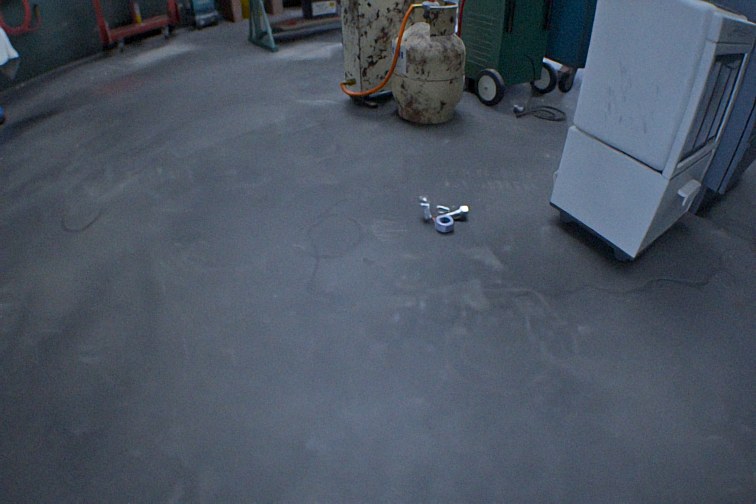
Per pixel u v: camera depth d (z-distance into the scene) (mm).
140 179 1178
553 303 763
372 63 1411
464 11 1440
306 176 1135
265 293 802
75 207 1080
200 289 813
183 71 2145
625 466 510
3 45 1925
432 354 688
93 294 802
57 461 513
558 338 700
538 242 902
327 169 1161
